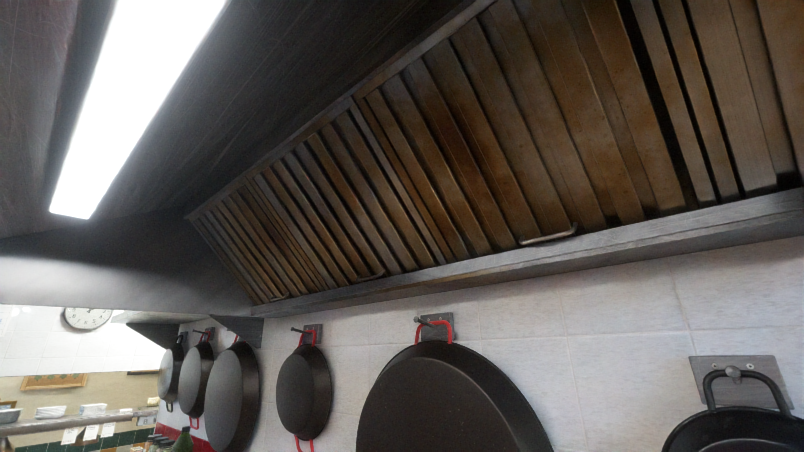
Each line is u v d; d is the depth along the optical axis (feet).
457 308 2.913
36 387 11.797
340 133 2.575
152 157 2.573
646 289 2.060
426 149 2.250
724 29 1.362
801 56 1.304
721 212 1.609
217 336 6.113
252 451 4.450
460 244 2.506
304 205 3.115
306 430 3.567
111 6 1.100
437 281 2.626
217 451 4.631
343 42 1.976
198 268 4.261
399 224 2.688
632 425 1.944
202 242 4.373
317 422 3.545
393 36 2.043
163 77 1.358
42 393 11.918
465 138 2.136
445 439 2.396
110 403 13.111
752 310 1.740
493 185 2.205
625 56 1.545
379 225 2.861
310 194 3.003
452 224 2.456
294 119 2.720
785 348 1.636
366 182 2.644
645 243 1.781
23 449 11.298
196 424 5.781
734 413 1.605
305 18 1.650
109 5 1.204
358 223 2.968
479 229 2.365
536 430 2.152
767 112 1.455
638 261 2.105
